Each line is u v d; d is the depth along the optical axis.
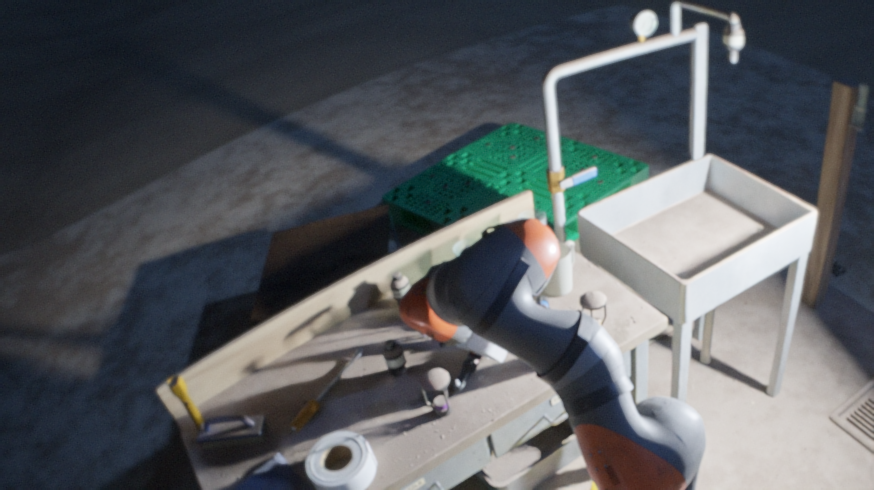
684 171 2.378
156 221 4.248
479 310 1.109
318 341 1.861
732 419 2.764
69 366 3.272
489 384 1.715
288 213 4.049
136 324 3.458
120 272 3.858
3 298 3.818
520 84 5.090
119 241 4.139
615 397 1.173
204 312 3.456
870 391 2.816
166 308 3.524
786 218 2.278
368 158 4.431
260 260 3.727
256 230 3.959
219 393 1.755
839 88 2.343
